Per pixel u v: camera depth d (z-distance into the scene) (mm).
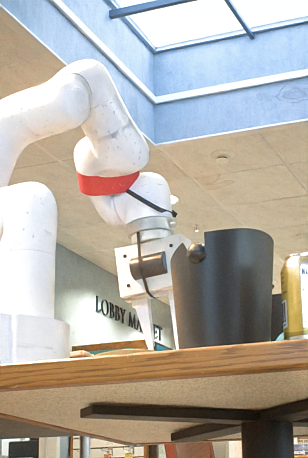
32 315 1355
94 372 1190
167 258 1635
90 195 1678
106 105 1593
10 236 1389
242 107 5635
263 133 5673
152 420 1432
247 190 6564
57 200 6708
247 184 6454
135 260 1642
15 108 1544
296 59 5586
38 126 1535
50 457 7221
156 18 5729
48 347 1331
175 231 7404
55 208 1425
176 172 6232
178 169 6183
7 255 1384
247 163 6101
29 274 1370
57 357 1339
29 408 1422
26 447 7592
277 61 5628
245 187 6508
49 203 1413
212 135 5654
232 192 6597
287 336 1208
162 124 5803
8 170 1563
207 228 7344
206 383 1220
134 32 5703
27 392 1274
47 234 1401
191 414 1413
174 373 1154
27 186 1415
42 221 1398
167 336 9545
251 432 1456
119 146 1616
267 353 1121
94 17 5198
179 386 1240
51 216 1413
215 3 5672
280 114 5534
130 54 5607
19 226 1388
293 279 1216
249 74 5673
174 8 5690
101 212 1694
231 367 1131
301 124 5507
